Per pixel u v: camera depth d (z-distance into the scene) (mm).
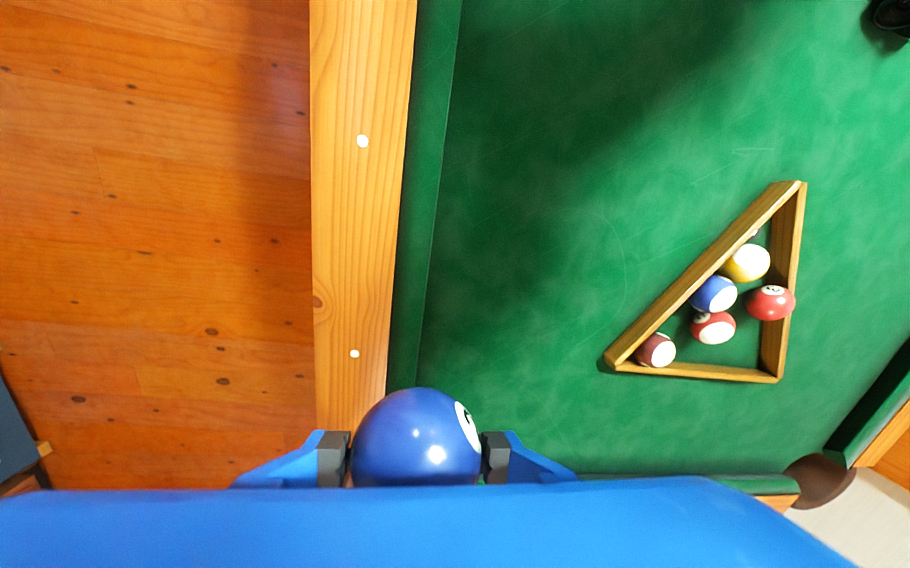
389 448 97
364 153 278
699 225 397
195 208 957
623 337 443
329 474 102
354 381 372
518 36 293
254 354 1180
